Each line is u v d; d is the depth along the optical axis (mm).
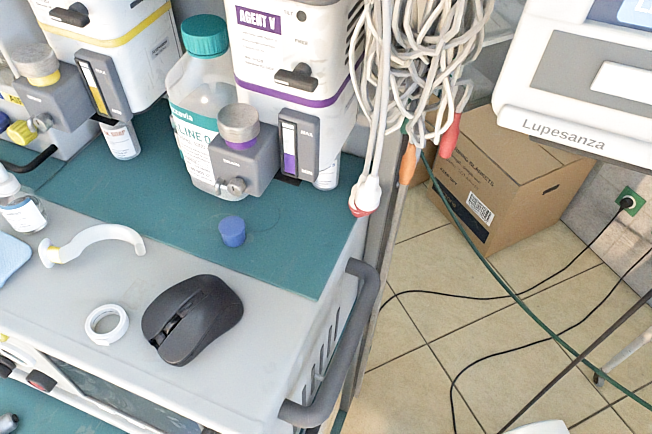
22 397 762
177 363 480
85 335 509
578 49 232
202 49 487
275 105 466
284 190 642
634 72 226
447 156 408
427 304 1792
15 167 616
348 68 464
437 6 304
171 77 599
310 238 592
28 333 509
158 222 602
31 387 772
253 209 620
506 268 1905
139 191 634
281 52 418
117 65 520
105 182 643
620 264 1872
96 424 738
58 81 519
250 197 633
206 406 466
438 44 305
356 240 639
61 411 749
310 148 470
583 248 1979
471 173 1803
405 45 329
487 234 1849
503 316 1770
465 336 1714
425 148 2000
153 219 605
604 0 219
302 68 411
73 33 504
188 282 510
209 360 494
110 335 496
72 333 510
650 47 219
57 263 565
